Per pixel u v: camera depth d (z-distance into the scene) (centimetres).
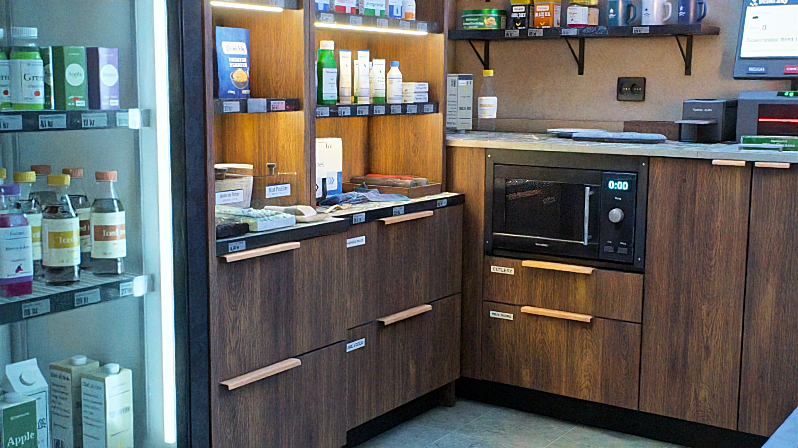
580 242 312.7
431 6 327.8
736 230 285.4
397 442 308.0
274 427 251.1
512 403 340.3
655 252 299.6
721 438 300.9
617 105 361.6
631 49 356.4
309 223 259.6
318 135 325.2
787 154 273.6
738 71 321.9
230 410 236.9
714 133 322.6
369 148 348.3
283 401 253.1
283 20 270.6
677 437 308.6
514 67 383.1
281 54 272.4
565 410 329.2
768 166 276.1
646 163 298.1
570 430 320.3
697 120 324.0
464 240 336.7
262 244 240.2
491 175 328.1
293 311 253.3
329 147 312.1
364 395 293.6
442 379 330.8
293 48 269.8
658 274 299.8
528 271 324.4
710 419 296.0
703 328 294.0
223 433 235.6
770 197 279.2
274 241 243.8
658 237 298.5
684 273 295.3
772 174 278.2
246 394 241.2
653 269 300.5
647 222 299.9
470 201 333.7
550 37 365.2
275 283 246.5
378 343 297.4
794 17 314.5
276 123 276.2
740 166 282.8
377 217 290.1
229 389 232.2
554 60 373.5
